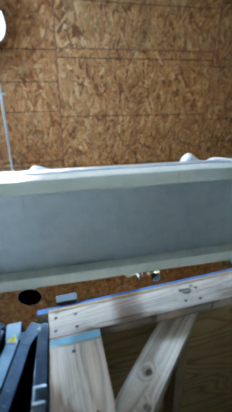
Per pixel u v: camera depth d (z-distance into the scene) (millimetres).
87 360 679
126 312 798
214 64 2163
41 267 747
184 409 1335
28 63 1880
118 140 2290
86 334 743
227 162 709
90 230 724
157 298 836
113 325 767
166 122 2307
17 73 1894
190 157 1453
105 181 624
